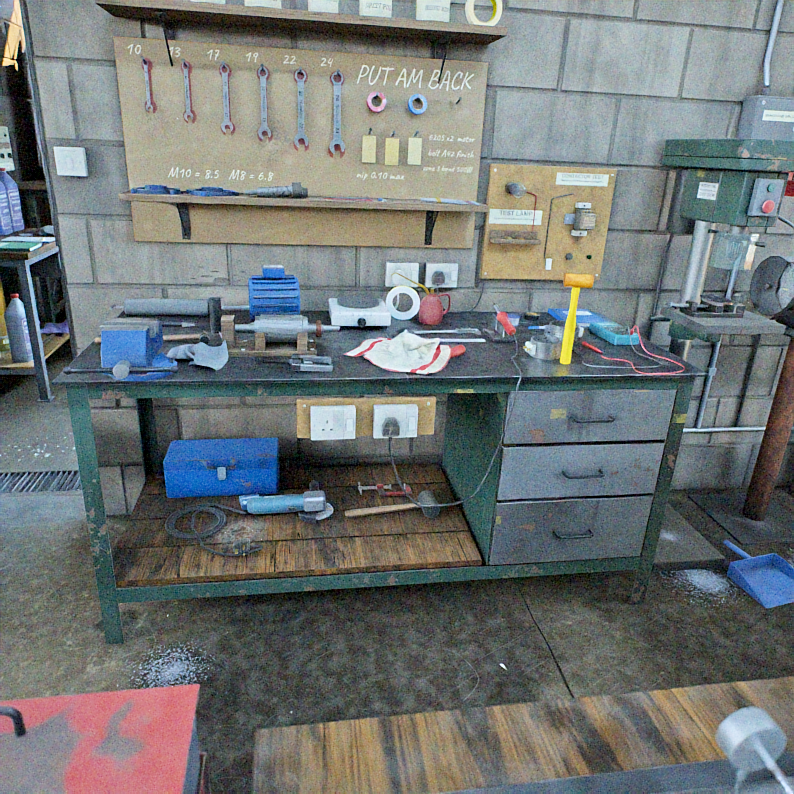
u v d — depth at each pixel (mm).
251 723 1681
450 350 1869
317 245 2294
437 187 2268
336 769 763
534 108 2237
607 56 2212
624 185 2389
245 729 1663
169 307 2170
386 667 1882
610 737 822
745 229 2059
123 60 1978
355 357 1860
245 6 1819
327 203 2053
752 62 2296
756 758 624
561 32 2159
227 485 2305
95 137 2057
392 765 771
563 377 1791
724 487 3001
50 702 720
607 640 2028
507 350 1994
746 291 2639
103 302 2250
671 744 816
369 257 2339
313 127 2133
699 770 774
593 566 2103
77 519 2528
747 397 2835
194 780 735
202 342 1895
